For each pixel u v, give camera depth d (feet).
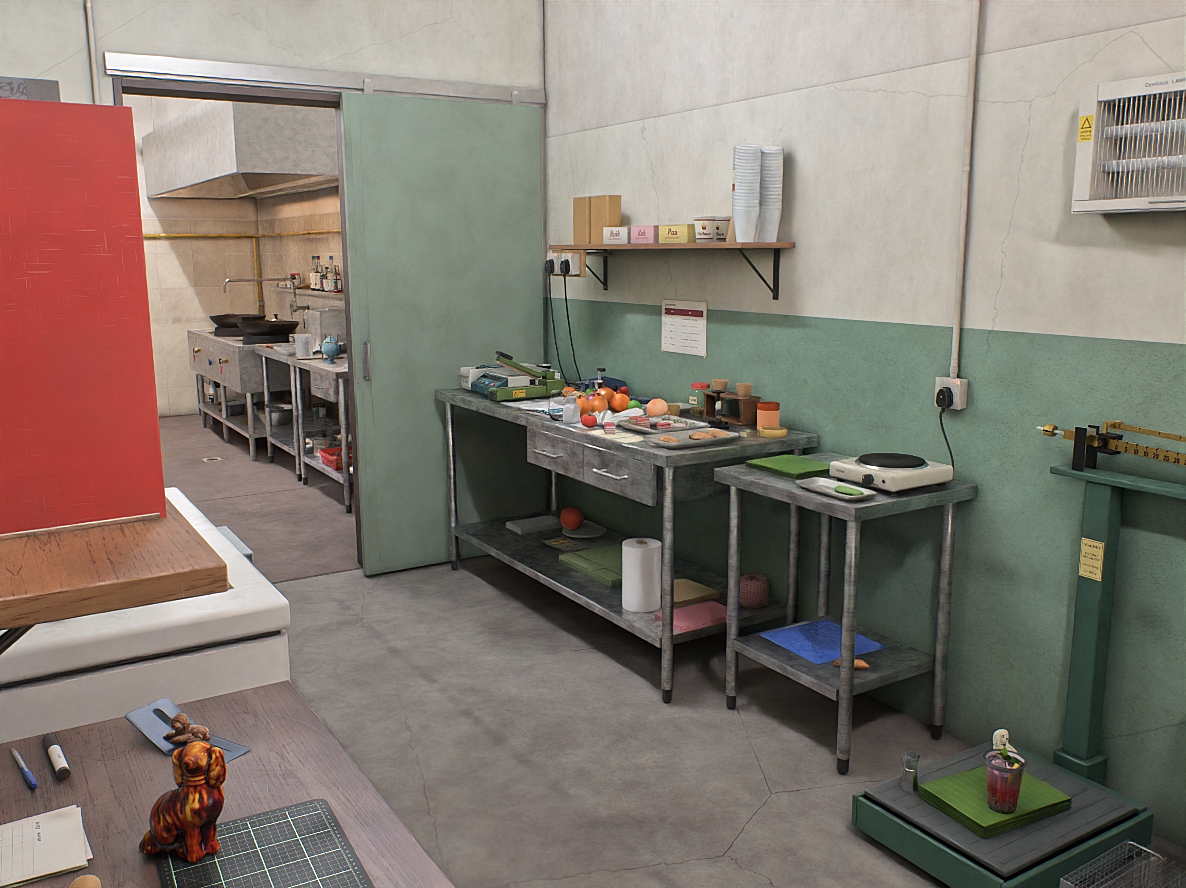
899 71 10.063
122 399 2.461
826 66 10.897
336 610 14.059
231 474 22.669
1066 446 8.944
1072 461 8.587
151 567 2.155
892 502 9.175
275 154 20.550
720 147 12.471
